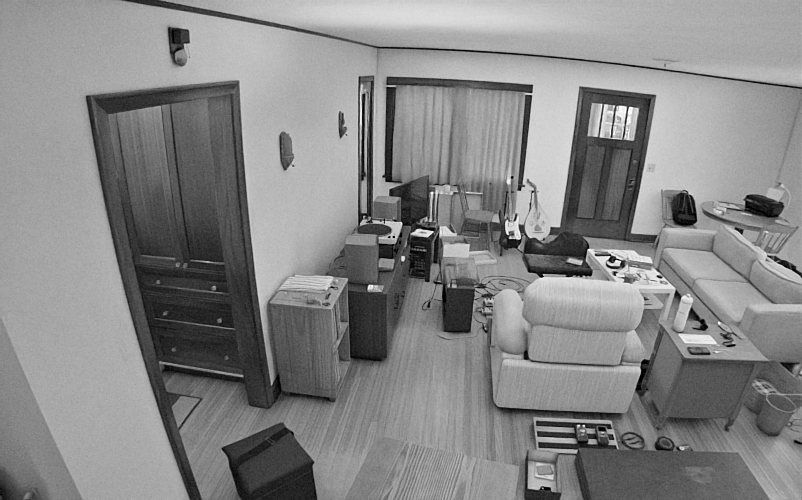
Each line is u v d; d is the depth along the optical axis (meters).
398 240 3.923
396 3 1.700
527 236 5.610
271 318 2.900
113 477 1.415
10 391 1.106
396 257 3.799
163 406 1.694
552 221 6.229
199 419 2.735
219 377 3.124
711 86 5.287
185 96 1.714
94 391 1.329
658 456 2.439
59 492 1.277
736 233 4.480
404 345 3.684
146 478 1.600
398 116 5.772
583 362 2.745
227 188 2.306
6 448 1.577
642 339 3.850
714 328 2.842
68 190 1.185
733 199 5.819
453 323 3.854
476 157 5.871
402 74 5.663
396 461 1.401
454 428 2.828
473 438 2.749
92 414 1.320
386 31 3.111
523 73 5.512
